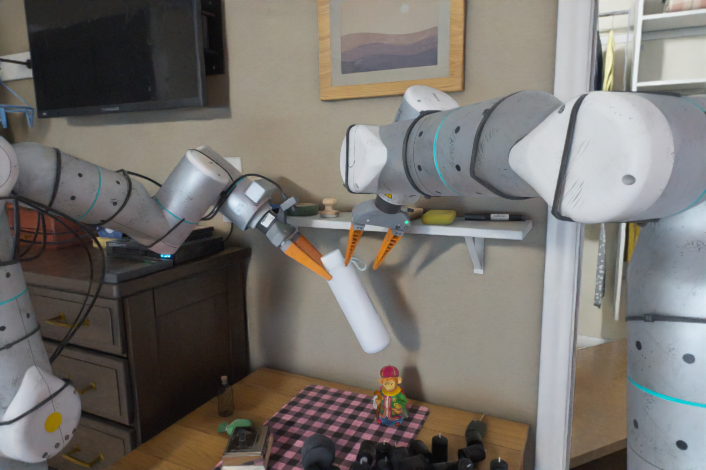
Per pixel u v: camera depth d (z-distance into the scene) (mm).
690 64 2979
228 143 1479
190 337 1339
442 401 1301
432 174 560
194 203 967
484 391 1245
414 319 1299
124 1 1391
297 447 1110
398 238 994
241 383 1430
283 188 1417
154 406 1232
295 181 1395
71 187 793
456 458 1064
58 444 759
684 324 372
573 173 369
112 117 1681
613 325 3398
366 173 672
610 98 342
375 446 1072
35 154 756
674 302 375
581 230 1133
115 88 1462
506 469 952
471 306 1225
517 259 1157
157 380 1235
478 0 1105
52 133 1835
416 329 1301
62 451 1321
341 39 1253
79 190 804
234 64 1425
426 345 1296
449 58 1139
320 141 1340
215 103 1477
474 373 1249
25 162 746
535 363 1177
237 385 1417
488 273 1193
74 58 1519
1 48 1890
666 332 382
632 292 413
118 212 868
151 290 1202
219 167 1009
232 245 1535
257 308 1531
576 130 363
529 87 1087
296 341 1484
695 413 372
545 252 1127
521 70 1089
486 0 1098
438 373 1293
